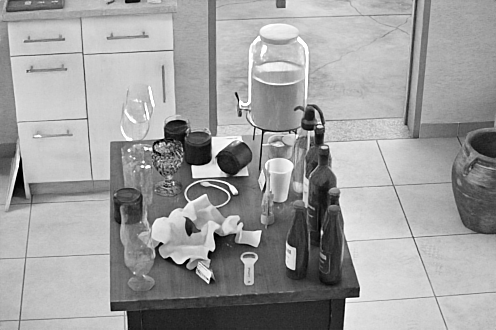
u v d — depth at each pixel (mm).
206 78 5103
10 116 5098
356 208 4873
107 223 4761
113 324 4200
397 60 6089
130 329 3015
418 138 5383
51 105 4660
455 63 5193
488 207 4575
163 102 4661
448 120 5353
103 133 4757
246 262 3067
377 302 4325
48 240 4651
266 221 3193
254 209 3288
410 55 5287
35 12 4418
